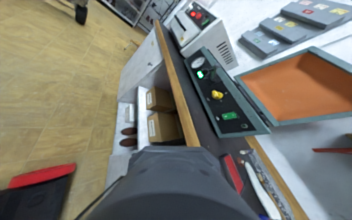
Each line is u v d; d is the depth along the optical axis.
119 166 0.508
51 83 0.728
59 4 1.163
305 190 0.478
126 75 0.934
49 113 0.641
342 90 0.444
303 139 0.523
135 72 0.765
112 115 0.920
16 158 0.483
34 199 0.347
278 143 0.580
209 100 0.342
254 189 0.312
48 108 0.650
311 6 0.627
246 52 0.852
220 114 0.303
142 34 2.549
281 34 0.665
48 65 0.773
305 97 0.512
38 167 0.512
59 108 0.687
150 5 2.265
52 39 0.898
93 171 0.644
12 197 0.350
